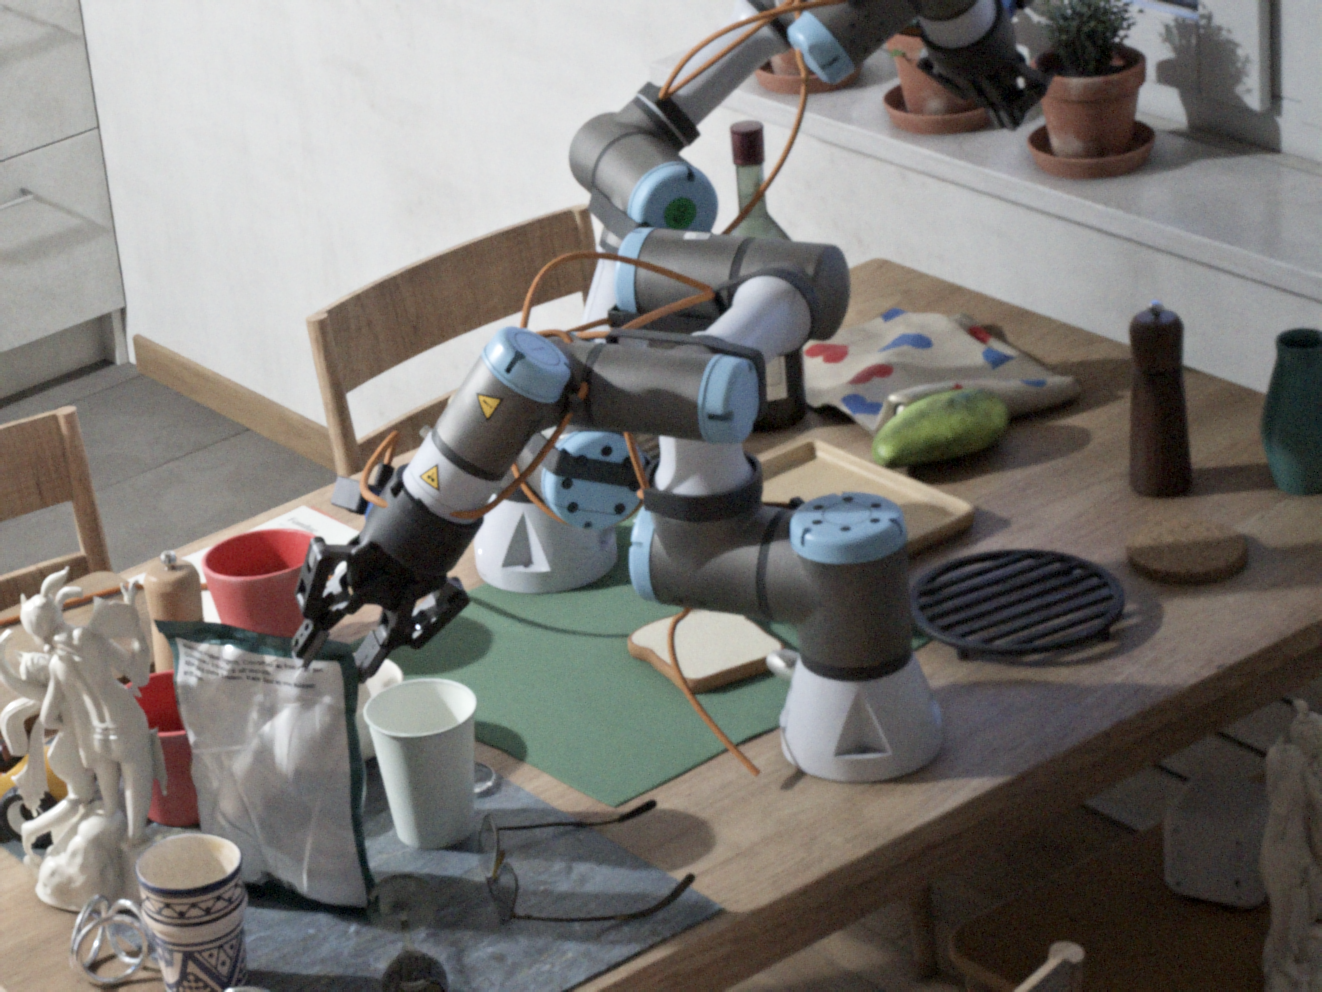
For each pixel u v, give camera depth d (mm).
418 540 2614
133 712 2779
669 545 2890
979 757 2878
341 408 3764
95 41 5448
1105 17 3458
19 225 5496
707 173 4258
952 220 3912
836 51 2989
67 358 5685
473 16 4566
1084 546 3171
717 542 2871
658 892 2760
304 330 5197
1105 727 2893
